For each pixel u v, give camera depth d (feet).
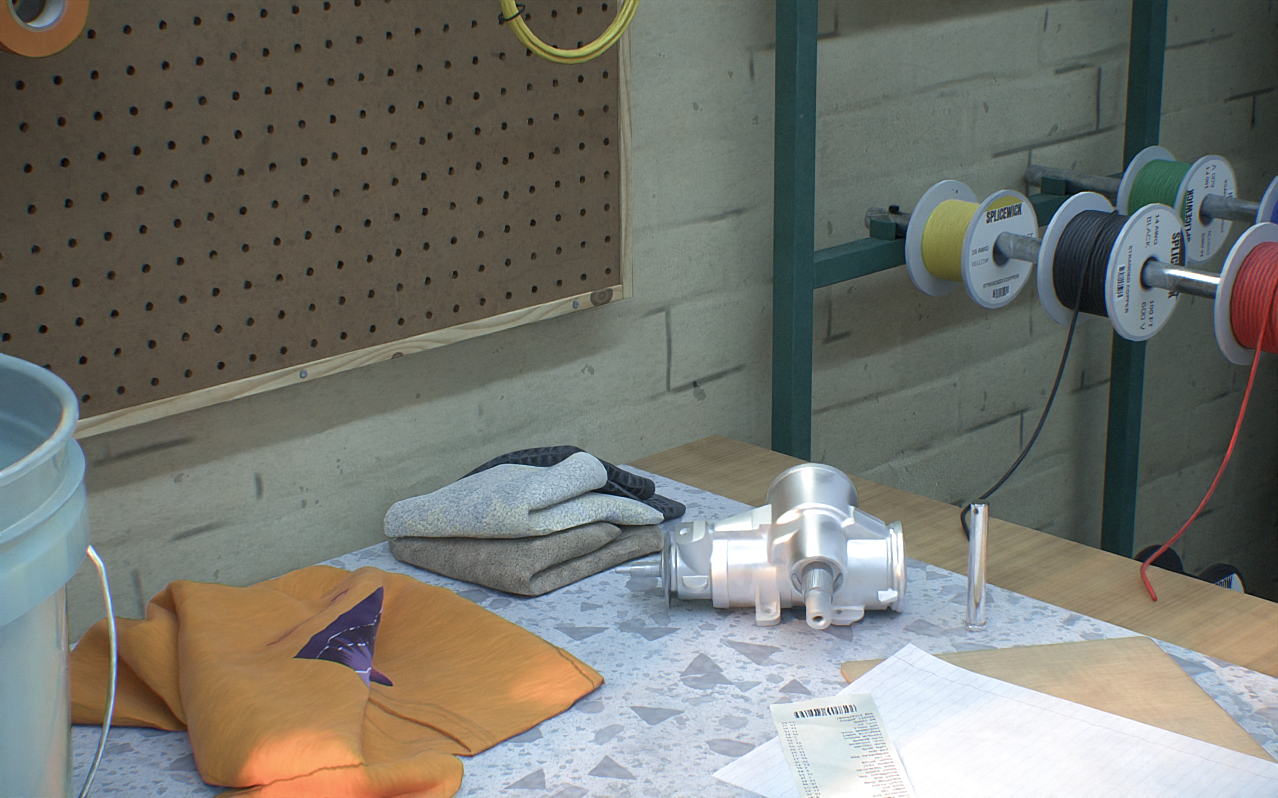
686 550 4.818
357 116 4.930
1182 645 4.731
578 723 4.386
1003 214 5.989
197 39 4.595
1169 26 7.331
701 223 5.932
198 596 4.500
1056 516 7.483
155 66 4.538
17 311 4.434
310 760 4.012
